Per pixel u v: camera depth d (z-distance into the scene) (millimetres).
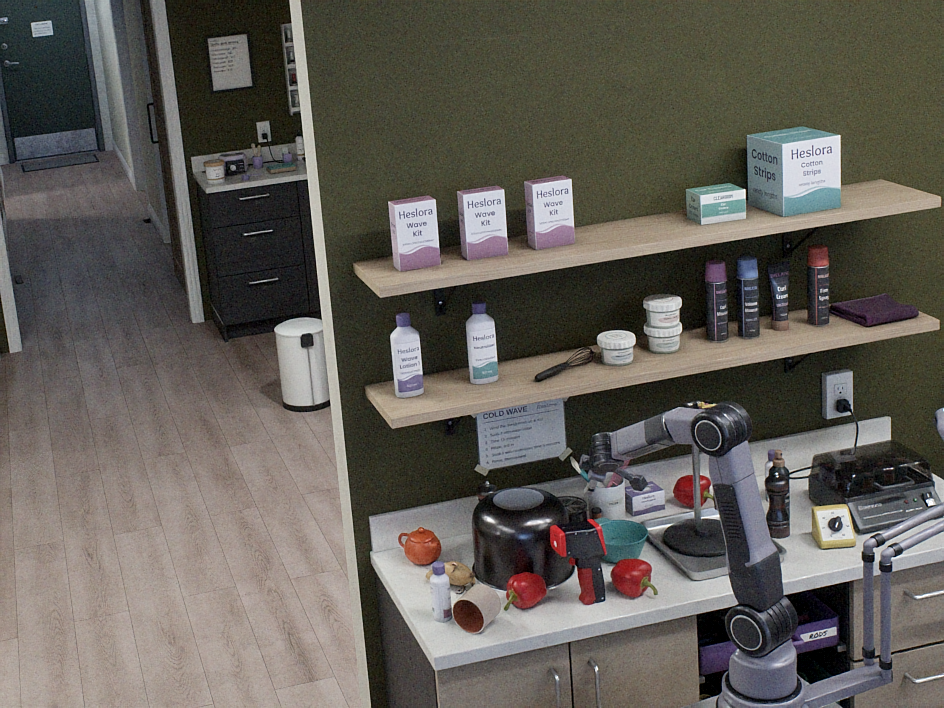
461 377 3312
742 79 3378
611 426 3507
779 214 3277
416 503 3429
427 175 3249
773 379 3584
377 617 3474
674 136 3371
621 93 3314
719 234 3192
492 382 3260
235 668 4638
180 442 6601
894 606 3200
